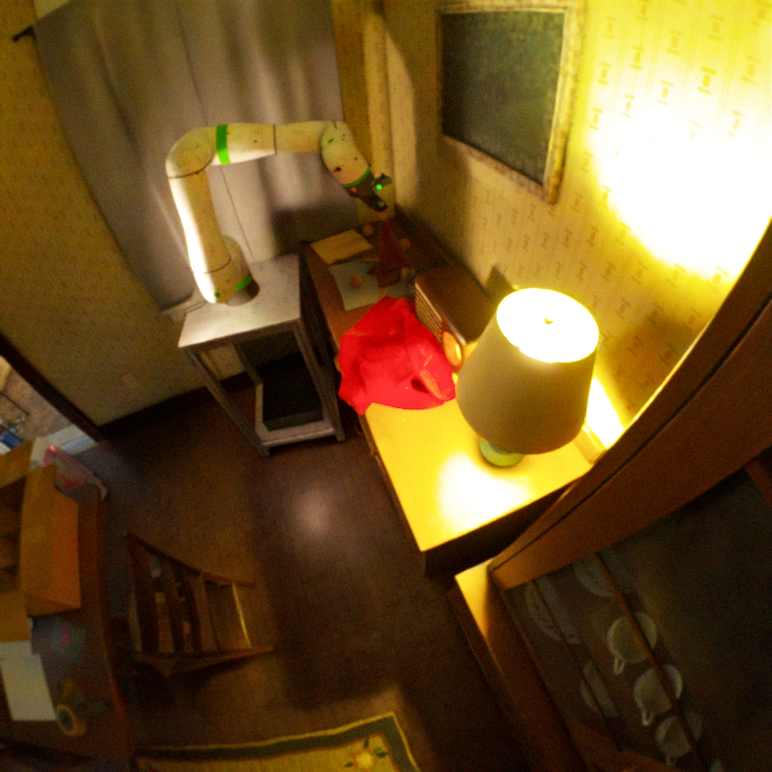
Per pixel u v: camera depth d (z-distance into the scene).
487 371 0.586
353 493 1.769
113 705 0.566
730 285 0.391
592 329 0.559
